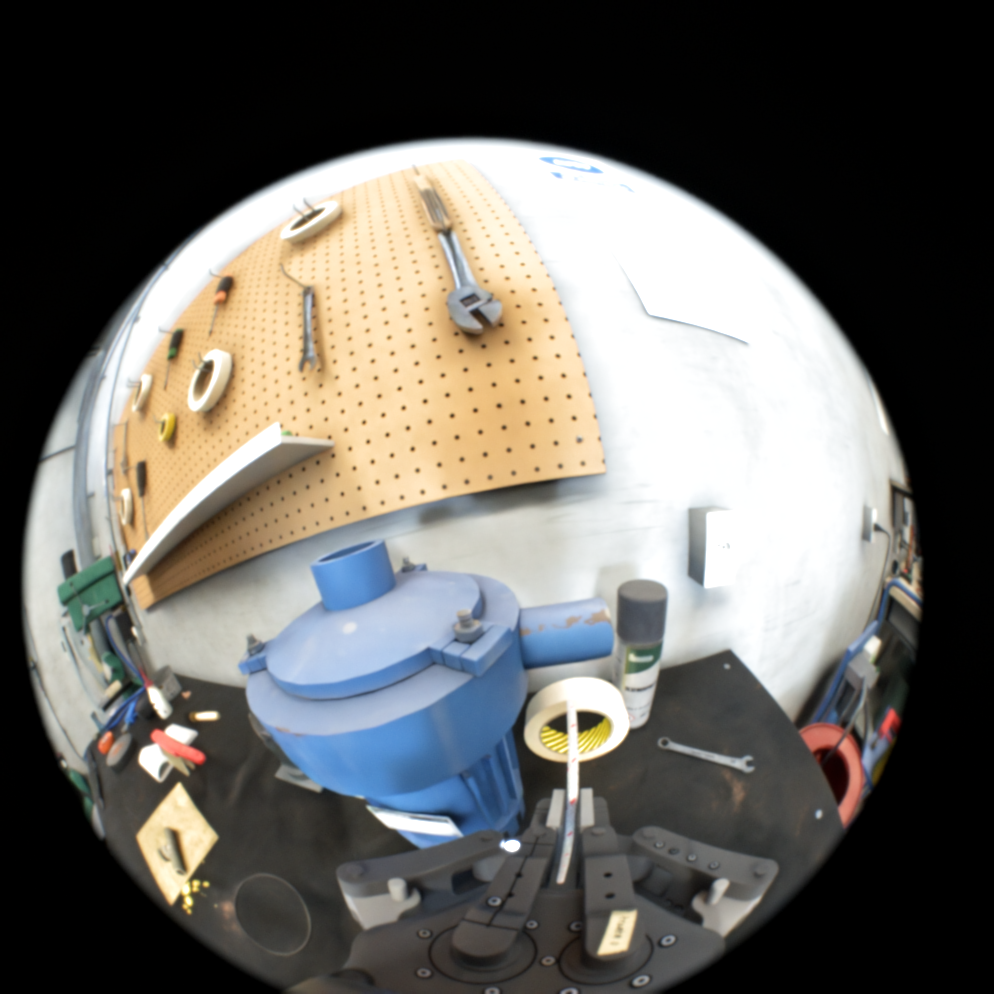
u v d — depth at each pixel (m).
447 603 0.133
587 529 0.314
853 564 0.203
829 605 0.264
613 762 0.255
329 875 0.157
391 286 0.196
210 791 0.231
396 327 0.223
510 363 0.234
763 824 0.084
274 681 0.115
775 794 0.102
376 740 0.083
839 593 0.244
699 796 0.166
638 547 0.312
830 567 0.237
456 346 0.231
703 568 0.271
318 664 0.102
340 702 0.095
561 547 0.326
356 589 0.129
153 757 0.225
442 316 0.215
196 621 0.493
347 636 0.112
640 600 0.232
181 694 0.516
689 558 0.302
